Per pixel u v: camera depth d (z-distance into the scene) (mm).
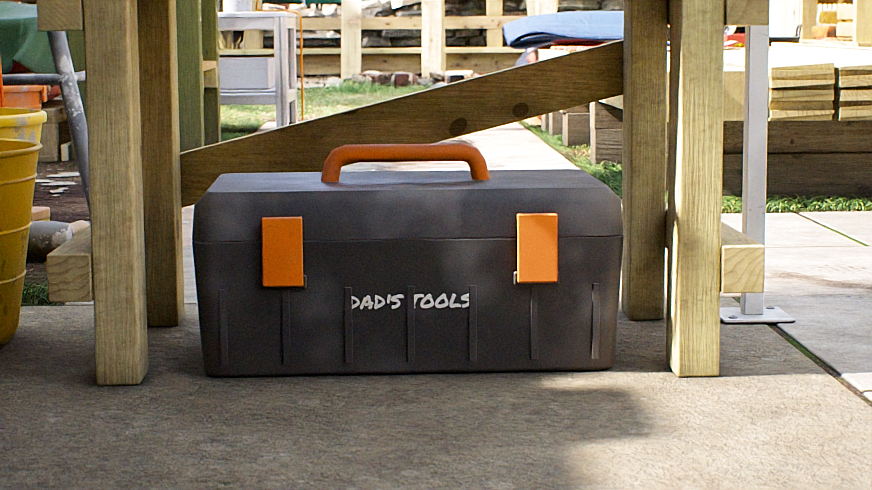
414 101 2054
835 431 1478
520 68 2053
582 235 1708
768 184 3312
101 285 1669
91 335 1962
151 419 1544
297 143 2056
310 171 2061
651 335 1936
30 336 1958
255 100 5372
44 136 4401
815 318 2033
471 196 1706
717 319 1697
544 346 1729
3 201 1821
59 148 4489
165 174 1985
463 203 1700
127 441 1463
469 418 1539
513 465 1375
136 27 1692
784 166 3308
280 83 5370
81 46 4410
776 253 2610
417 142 2061
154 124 1976
